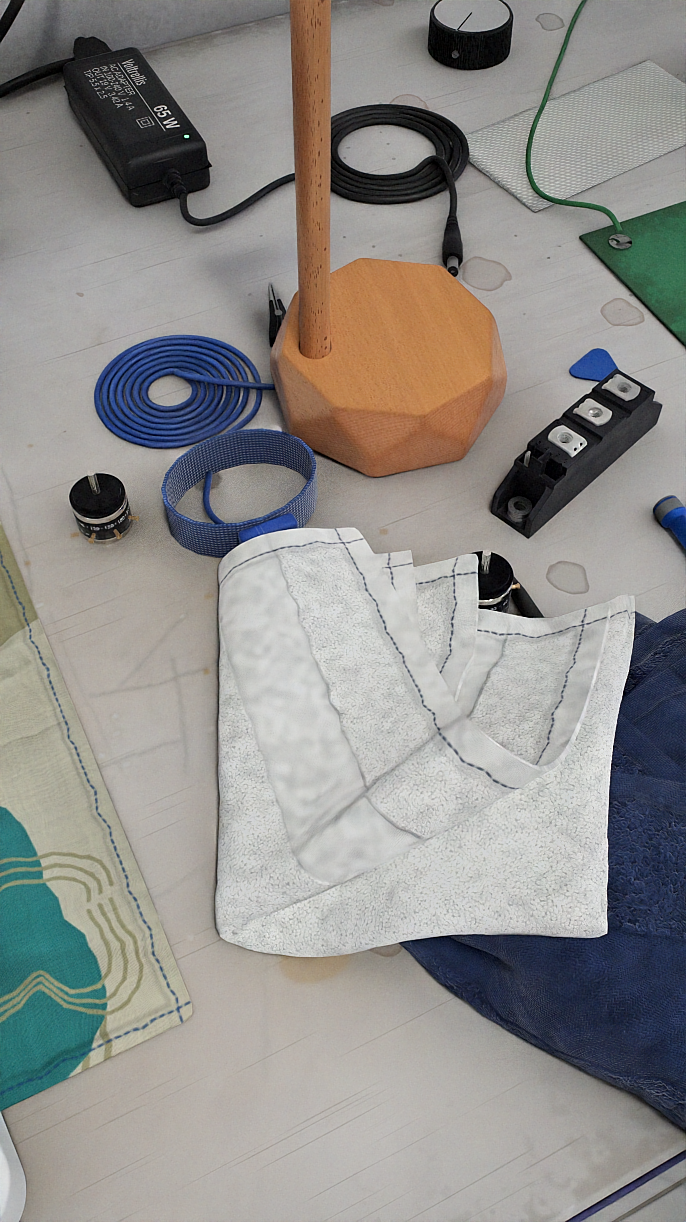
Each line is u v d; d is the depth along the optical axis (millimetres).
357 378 451
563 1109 325
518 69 651
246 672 390
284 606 406
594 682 355
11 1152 306
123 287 538
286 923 350
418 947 345
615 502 459
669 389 498
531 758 335
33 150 604
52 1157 318
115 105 577
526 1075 331
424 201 578
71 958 350
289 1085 329
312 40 336
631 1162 317
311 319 437
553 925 309
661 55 660
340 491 463
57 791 383
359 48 664
